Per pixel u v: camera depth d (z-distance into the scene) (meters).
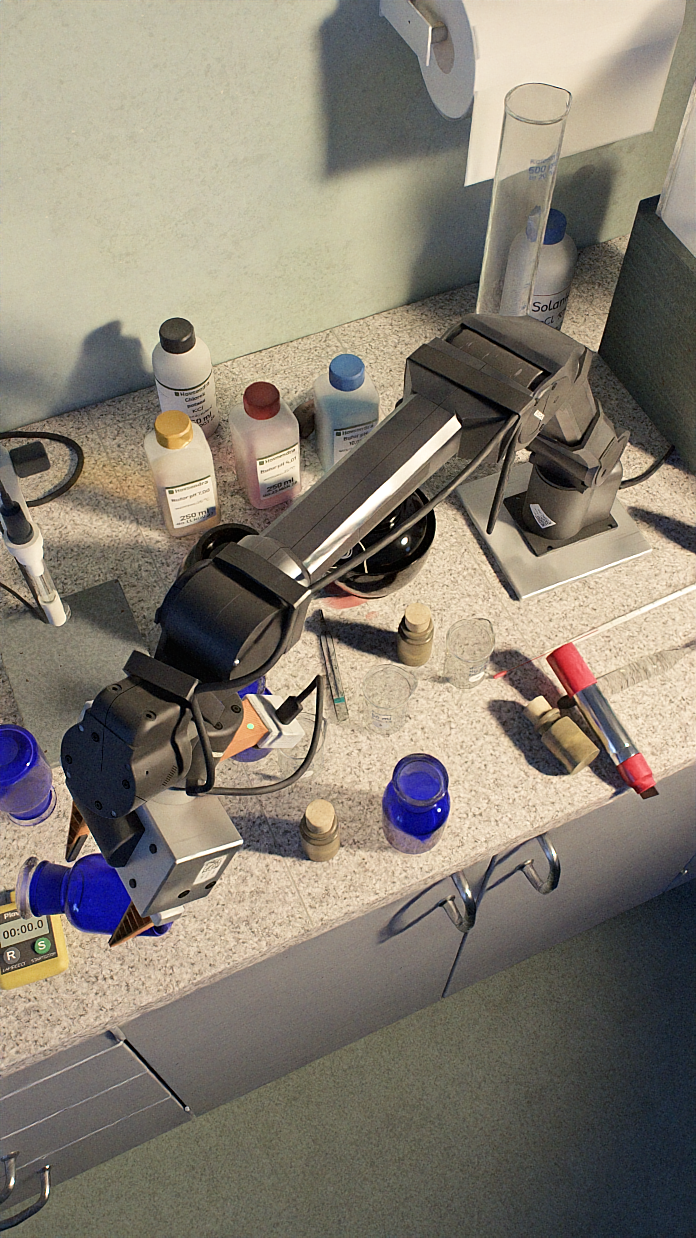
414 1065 1.660
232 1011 1.112
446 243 1.253
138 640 1.040
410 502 1.009
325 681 1.033
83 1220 1.548
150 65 0.932
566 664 0.993
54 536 1.118
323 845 0.905
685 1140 1.610
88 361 1.166
